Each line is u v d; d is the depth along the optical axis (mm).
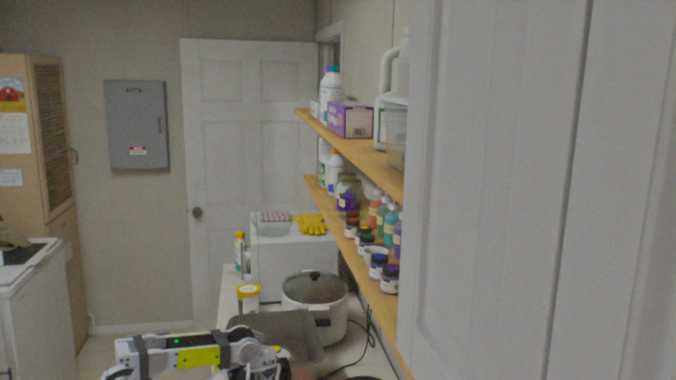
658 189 219
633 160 230
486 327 389
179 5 3190
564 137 280
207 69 3154
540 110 302
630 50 230
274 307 2057
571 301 277
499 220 367
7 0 3015
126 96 3163
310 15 3347
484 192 380
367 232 1441
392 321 1027
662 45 213
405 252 568
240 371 1044
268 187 3404
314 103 1821
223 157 3296
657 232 221
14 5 3028
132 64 3218
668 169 215
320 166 2175
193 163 3261
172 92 3299
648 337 231
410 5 1454
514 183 333
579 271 269
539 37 301
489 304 384
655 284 225
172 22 3205
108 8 3122
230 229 3418
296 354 1571
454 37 426
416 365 539
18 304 2231
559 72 283
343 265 2573
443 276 461
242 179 3360
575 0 268
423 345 516
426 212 514
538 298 308
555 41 286
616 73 239
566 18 276
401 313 588
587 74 260
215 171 3305
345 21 2385
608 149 246
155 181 3406
